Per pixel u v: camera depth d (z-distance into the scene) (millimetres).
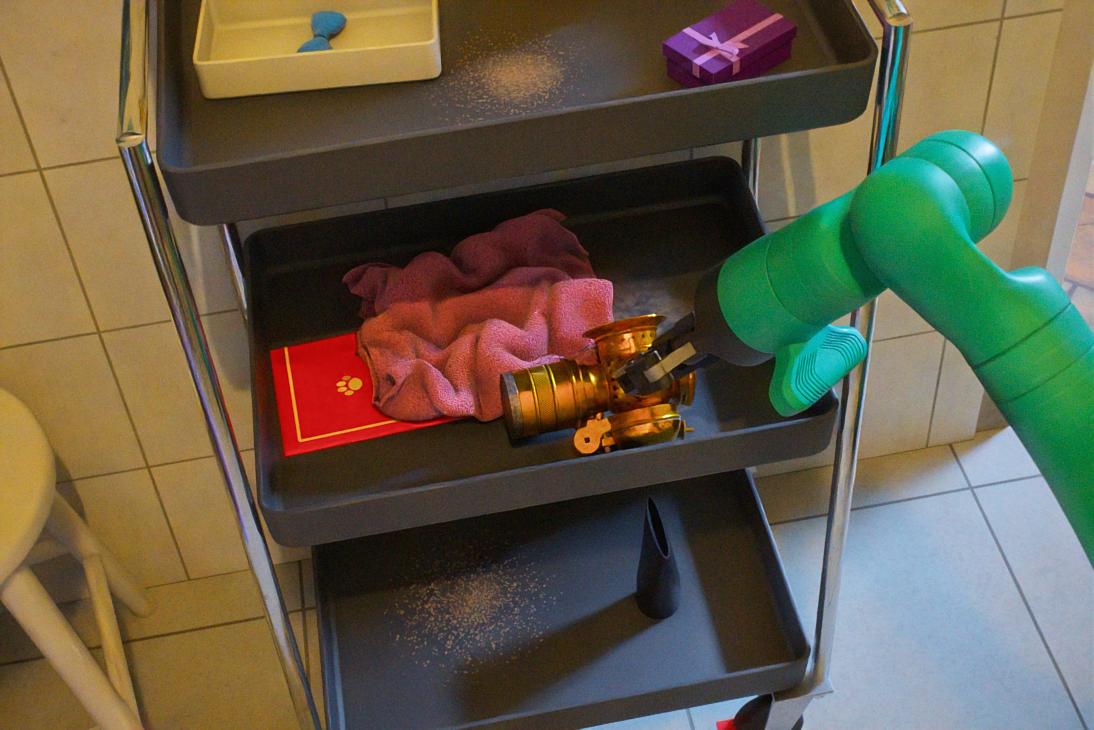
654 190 1462
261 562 1227
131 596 1714
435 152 971
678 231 1449
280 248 1431
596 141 988
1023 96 1511
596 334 1240
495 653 1540
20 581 1308
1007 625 1686
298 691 1357
